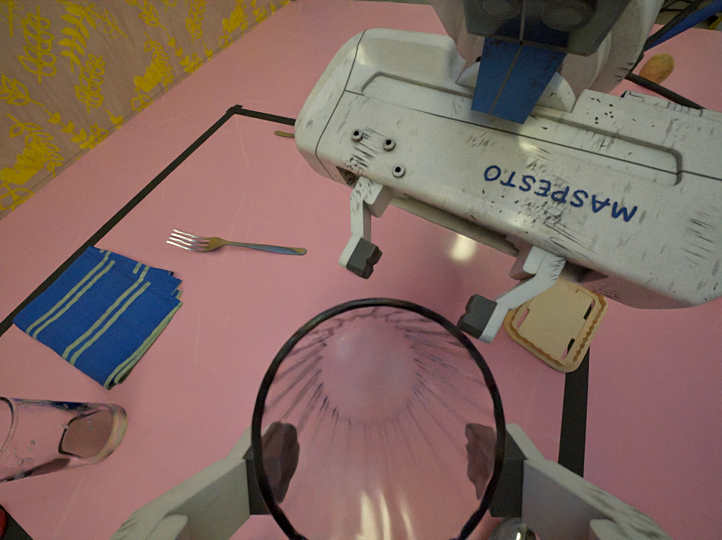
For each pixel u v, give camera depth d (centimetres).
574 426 23.7
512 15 7.3
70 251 38.6
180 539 5.2
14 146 42.0
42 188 46.4
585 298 29.0
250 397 27.0
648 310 28.2
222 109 54.4
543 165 10.9
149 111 56.4
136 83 54.3
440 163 11.9
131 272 34.9
